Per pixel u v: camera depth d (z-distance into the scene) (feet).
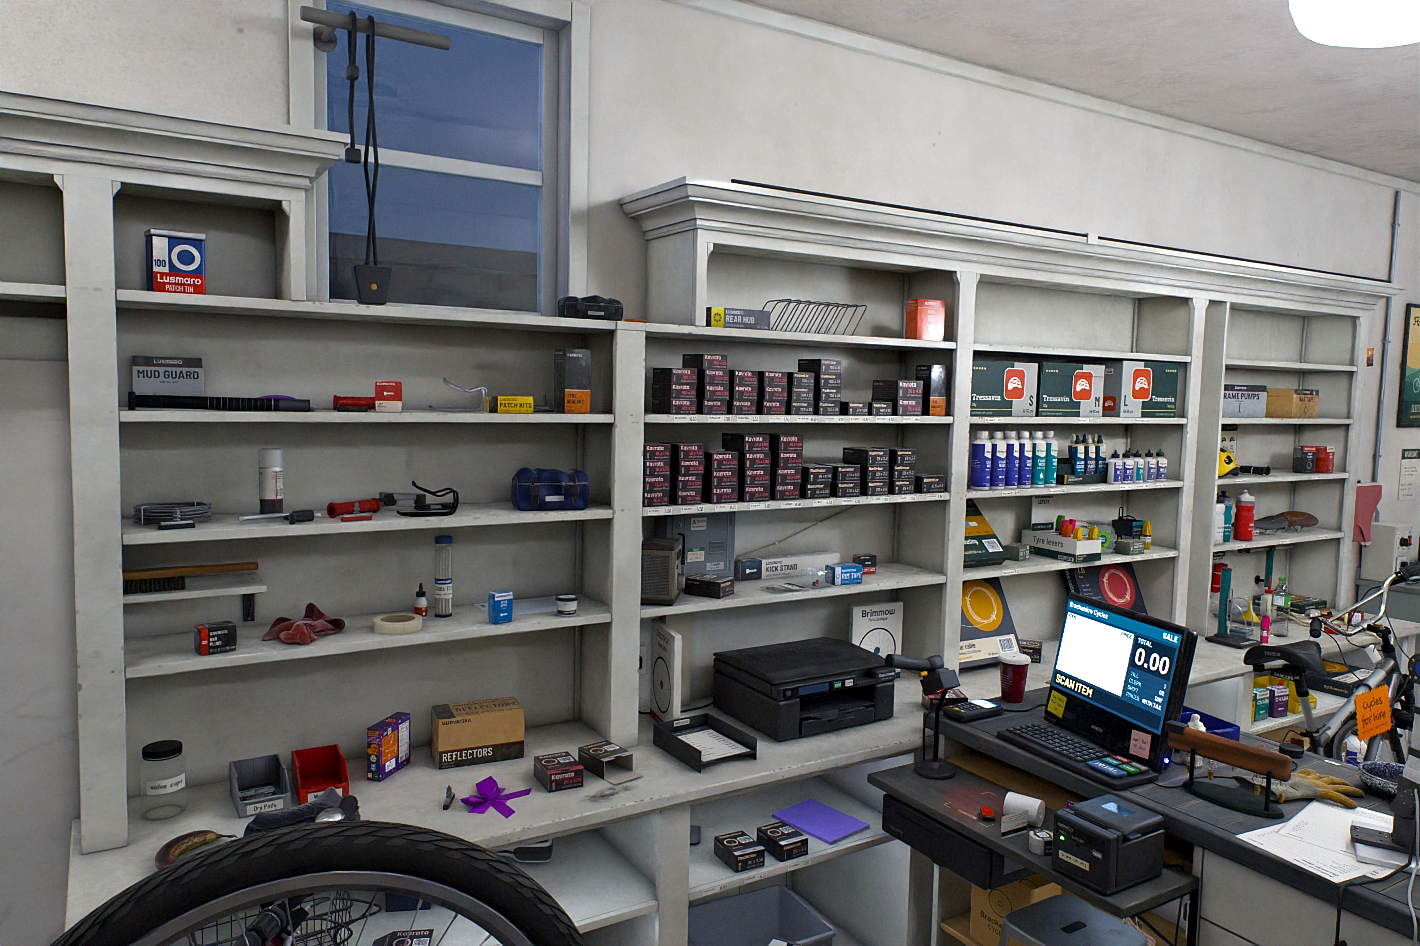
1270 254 14.922
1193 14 9.729
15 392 6.659
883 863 9.594
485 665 8.824
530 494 8.141
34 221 6.839
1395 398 17.310
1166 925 9.260
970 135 11.476
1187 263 11.904
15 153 6.033
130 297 6.417
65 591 6.899
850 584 9.967
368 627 7.796
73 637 6.947
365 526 7.314
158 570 6.953
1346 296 14.242
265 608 7.819
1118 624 8.386
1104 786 7.530
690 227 8.617
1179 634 7.767
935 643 10.839
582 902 7.810
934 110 11.152
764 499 9.261
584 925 7.504
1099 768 7.633
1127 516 13.125
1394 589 16.569
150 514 6.887
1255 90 12.069
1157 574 13.098
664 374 8.758
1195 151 13.745
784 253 9.659
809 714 9.033
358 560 8.166
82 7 6.920
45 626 6.855
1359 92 12.076
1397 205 16.688
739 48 9.742
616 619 8.474
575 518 8.208
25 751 6.855
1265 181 14.694
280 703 7.936
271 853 3.203
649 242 9.339
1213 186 14.030
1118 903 6.565
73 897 6.000
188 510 6.983
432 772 8.007
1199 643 12.847
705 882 8.168
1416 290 17.385
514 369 8.743
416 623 7.689
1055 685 8.965
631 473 8.436
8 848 6.850
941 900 9.209
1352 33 6.230
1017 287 12.041
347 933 7.307
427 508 8.023
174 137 6.322
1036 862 7.109
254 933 4.984
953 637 10.672
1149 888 6.777
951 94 11.268
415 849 3.373
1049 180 12.242
